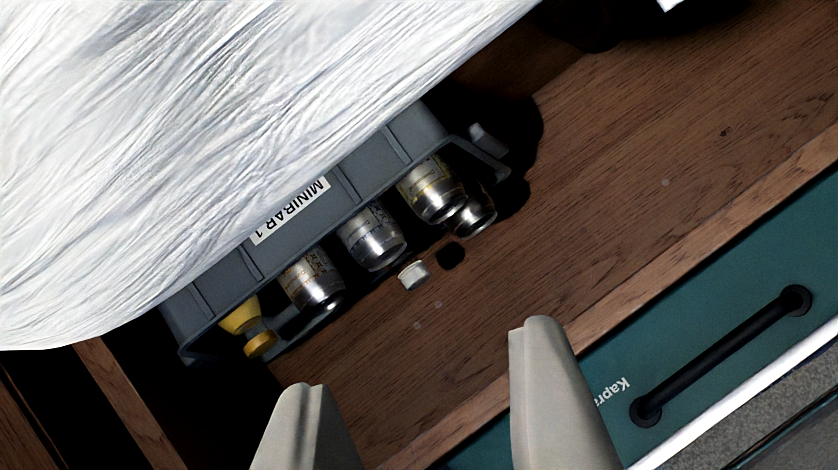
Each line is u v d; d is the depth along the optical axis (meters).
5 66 0.587
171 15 0.628
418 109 2.198
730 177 2.549
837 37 2.537
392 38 0.747
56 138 0.644
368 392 2.631
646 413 1.967
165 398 2.208
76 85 0.625
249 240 2.229
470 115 2.541
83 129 0.652
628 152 2.585
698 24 2.582
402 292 2.636
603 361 2.015
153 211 0.745
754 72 2.557
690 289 2.003
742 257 1.994
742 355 1.979
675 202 2.562
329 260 2.258
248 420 2.425
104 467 2.206
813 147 1.987
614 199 2.582
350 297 2.459
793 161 1.990
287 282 2.248
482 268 2.613
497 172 2.425
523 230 2.606
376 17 0.725
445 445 2.041
